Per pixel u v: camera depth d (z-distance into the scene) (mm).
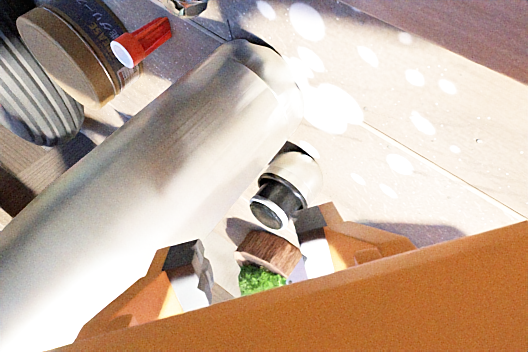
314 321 56
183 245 112
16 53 337
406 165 196
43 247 126
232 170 166
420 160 188
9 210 559
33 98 374
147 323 68
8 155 606
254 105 173
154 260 108
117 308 88
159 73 295
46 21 247
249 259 419
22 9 336
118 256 133
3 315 118
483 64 89
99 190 137
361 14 148
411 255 66
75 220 131
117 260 133
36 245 126
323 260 104
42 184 586
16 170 594
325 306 59
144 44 223
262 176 240
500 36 82
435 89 152
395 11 93
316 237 101
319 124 217
